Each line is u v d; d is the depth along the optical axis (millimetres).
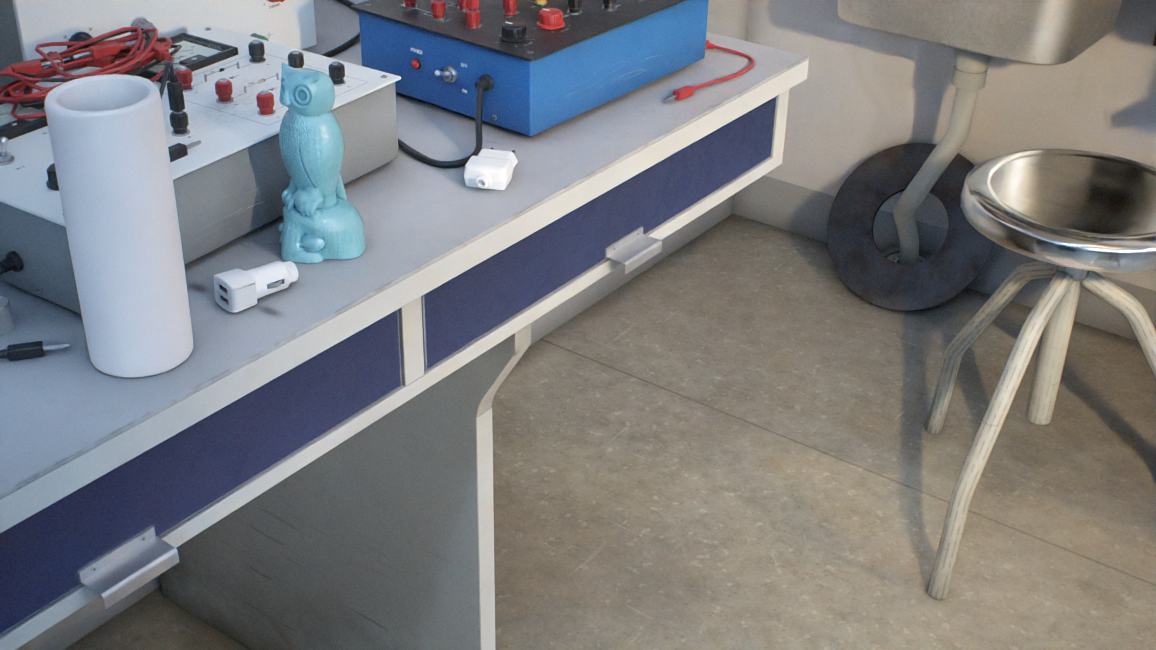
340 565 1518
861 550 1901
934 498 2003
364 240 1054
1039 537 1931
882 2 2048
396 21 1274
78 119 807
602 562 1870
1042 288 2462
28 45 1166
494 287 1153
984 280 2524
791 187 2693
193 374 901
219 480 960
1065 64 2281
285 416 994
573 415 2170
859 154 2575
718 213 2751
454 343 1132
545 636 1746
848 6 2088
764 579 1846
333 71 1126
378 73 1158
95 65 1132
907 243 2476
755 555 1888
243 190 1042
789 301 2494
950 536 1776
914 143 2487
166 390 884
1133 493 2021
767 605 1802
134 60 1090
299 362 959
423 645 1482
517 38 1219
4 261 957
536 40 1230
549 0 1329
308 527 1526
